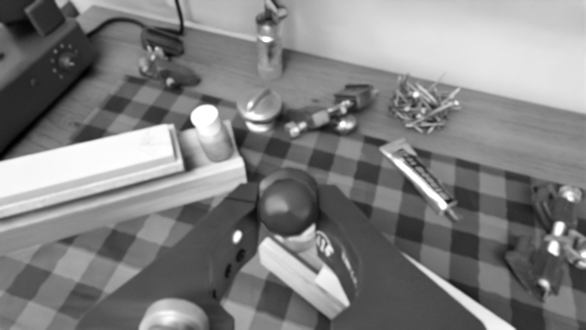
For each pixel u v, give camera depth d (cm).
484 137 44.4
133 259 34.2
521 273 32.2
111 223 35.9
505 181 40.5
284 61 52.0
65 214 32.4
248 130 44.0
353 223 13.6
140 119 44.6
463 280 33.8
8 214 30.0
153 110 45.5
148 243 35.1
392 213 37.7
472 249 35.6
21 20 44.4
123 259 34.1
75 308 31.5
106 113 45.0
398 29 46.1
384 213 37.7
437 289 10.7
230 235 13.3
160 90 47.7
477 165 41.7
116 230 35.9
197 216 36.9
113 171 31.3
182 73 46.1
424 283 10.9
